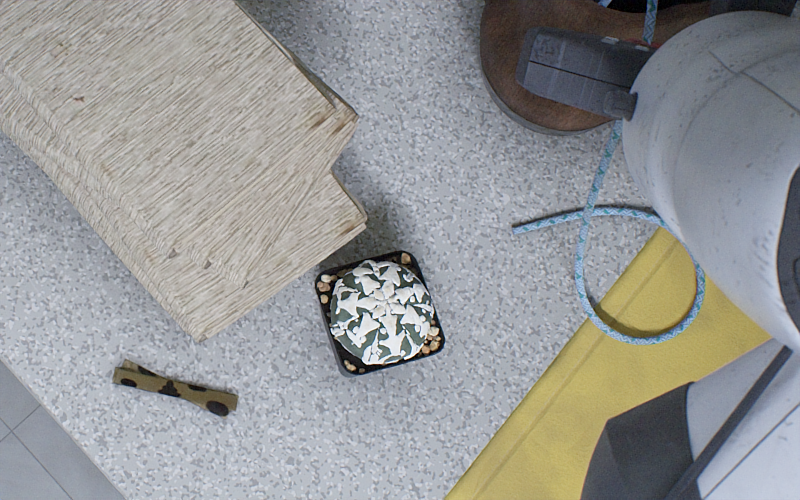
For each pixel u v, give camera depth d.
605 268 0.940
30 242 0.940
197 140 0.770
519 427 0.901
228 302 0.822
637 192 0.958
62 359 0.915
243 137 0.771
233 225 0.782
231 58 0.786
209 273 0.827
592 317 0.893
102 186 0.771
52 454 1.809
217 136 0.771
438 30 0.994
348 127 0.826
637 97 0.513
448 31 0.994
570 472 0.893
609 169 0.963
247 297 0.823
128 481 0.891
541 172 0.961
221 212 0.781
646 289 0.932
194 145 0.769
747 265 0.383
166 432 0.901
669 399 0.465
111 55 0.785
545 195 0.956
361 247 0.942
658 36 0.817
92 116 0.774
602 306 0.927
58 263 0.935
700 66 0.471
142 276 0.909
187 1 0.797
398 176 0.959
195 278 0.826
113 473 0.892
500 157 0.964
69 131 0.771
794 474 0.420
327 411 0.907
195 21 0.793
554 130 0.948
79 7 0.794
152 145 0.769
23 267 0.934
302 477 0.893
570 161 0.964
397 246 0.943
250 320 0.925
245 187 0.762
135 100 0.777
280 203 0.814
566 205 0.954
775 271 0.371
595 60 0.570
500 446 0.897
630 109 0.514
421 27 0.994
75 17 0.792
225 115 0.775
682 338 0.921
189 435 0.901
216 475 0.893
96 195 0.844
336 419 0.905
